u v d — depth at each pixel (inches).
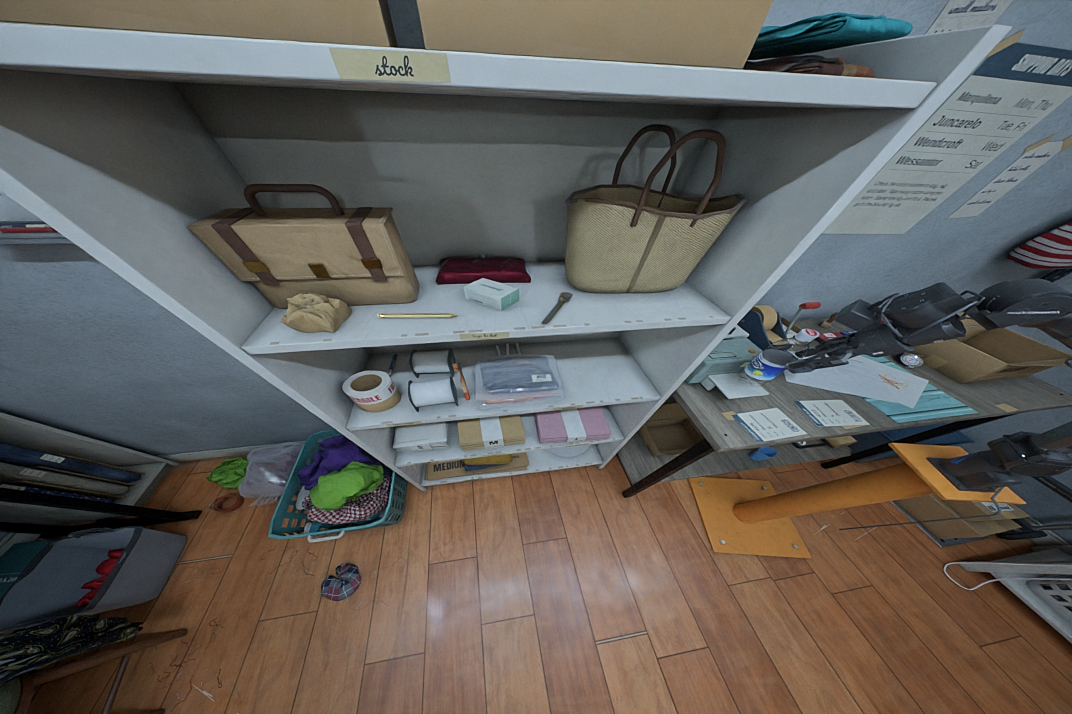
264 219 16.86
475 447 41.64
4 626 34.81
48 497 35.70
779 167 17.55
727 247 21.93
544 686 37.10
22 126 10.29
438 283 24.80
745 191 19.88
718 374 32.94
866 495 33.42
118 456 51.05
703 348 25.89
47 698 35.14
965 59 10.80
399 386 33.46
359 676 37.26
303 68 8.81
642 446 56.11
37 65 8.10
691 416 31.37
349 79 9.14
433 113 18.82
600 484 57.32
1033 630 42.69
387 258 18.77
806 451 56.39
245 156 19.32
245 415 48.16
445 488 55.79
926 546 50.72
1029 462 22.59
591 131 20.82
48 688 35.73
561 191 24.00
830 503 37.38
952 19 19.41
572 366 36.97
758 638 41.12
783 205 17.64
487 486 56.33
